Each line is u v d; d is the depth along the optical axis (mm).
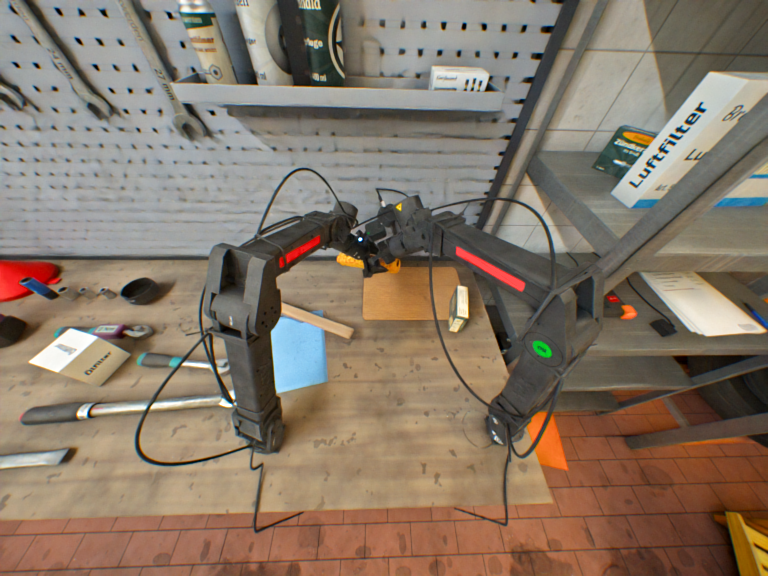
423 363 656
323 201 719
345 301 783
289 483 488
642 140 493
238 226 781
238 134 576
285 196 703
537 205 772
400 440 540
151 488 478
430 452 527
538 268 308
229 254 344
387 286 823
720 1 446
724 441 1213
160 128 564
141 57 470
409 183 680
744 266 412
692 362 1415
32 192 677
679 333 716
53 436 528
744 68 521
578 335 294
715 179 288
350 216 568
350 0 420
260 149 626
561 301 263
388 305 772
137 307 748
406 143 599
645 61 509
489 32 453
